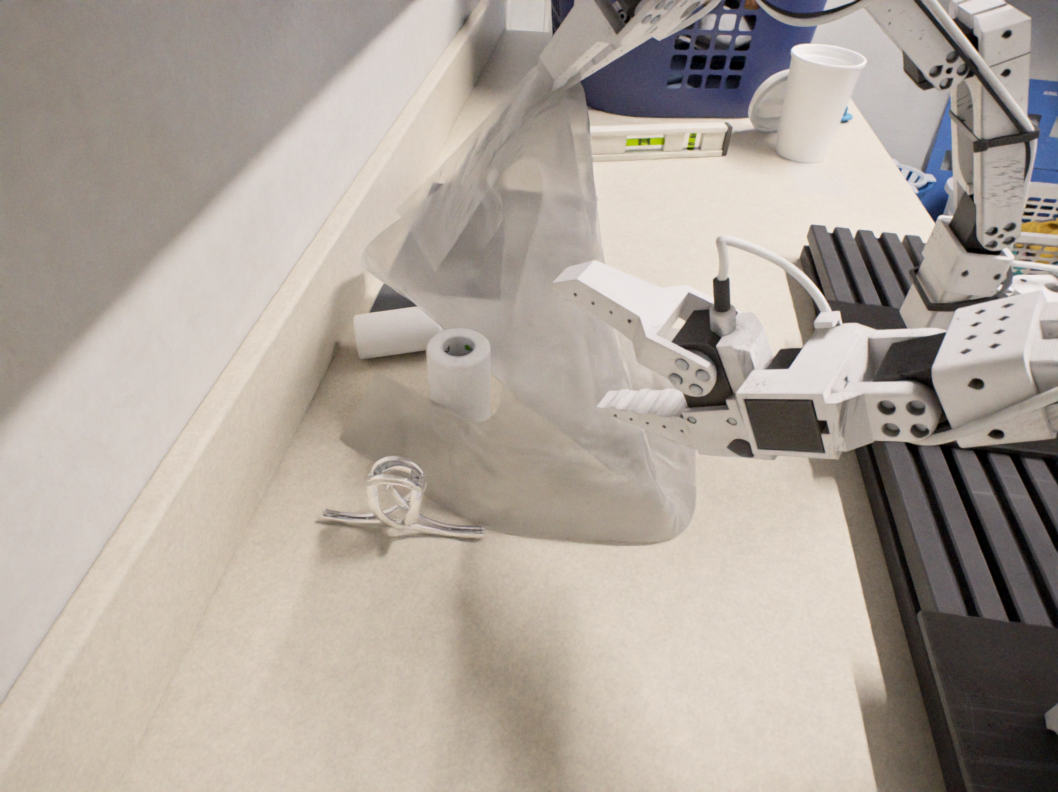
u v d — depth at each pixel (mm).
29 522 284
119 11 304
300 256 535
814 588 430
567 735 360
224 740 352
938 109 2432
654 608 417
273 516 459
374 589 421
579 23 380
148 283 349
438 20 884
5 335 262
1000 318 243
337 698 370
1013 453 463
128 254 330
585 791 340
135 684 339
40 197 272
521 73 1140
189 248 382
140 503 352
